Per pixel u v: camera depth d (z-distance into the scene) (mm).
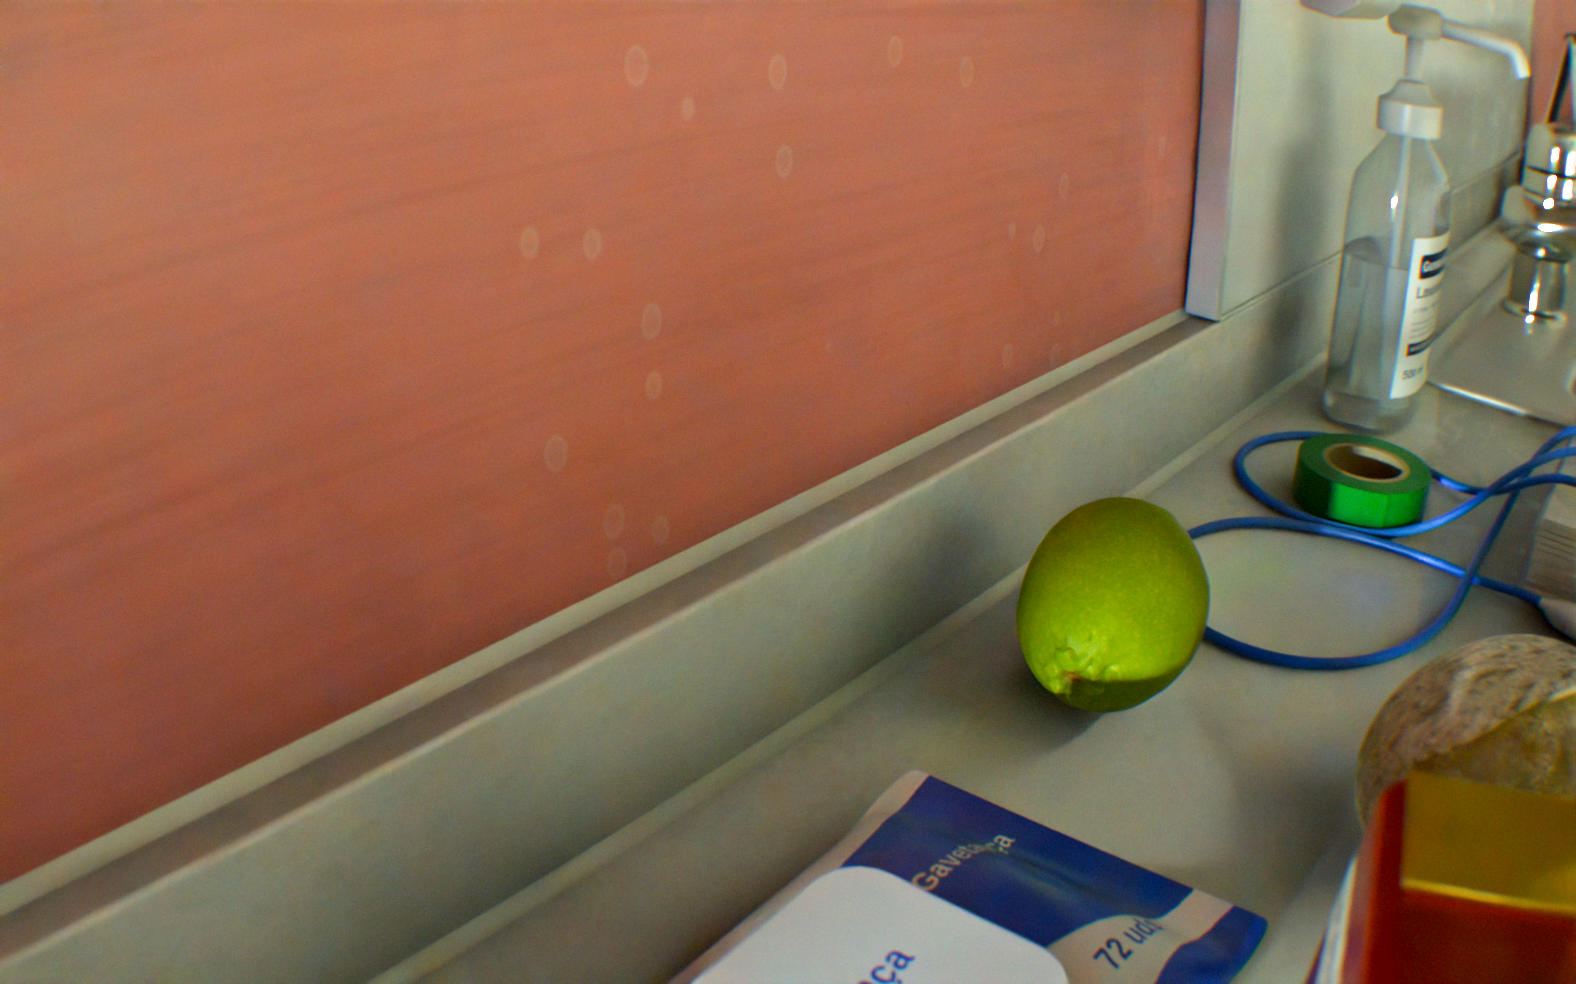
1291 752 339
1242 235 517
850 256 340
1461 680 262
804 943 224
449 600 269
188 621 218
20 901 196
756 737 344
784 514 350
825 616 352
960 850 269
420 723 260
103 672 205
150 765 218
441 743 256
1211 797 323
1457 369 643
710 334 308
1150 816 317
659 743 312
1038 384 441
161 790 221
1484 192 964
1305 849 300
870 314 355
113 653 206
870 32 317
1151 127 455
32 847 199
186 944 214
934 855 265
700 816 322
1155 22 435
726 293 307
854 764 342
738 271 308
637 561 312
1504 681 256
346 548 243
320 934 242
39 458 184
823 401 350
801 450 350
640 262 282
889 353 368
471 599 274
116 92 175
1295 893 285
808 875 261
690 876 300
